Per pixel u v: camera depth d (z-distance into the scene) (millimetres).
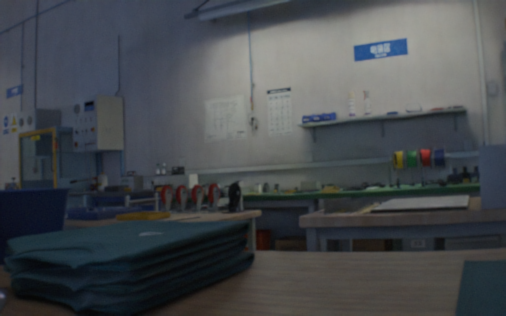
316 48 5016
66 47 6949
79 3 6828
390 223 2009
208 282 686
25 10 7552
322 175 4973
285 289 639
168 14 5978
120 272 600
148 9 6144
